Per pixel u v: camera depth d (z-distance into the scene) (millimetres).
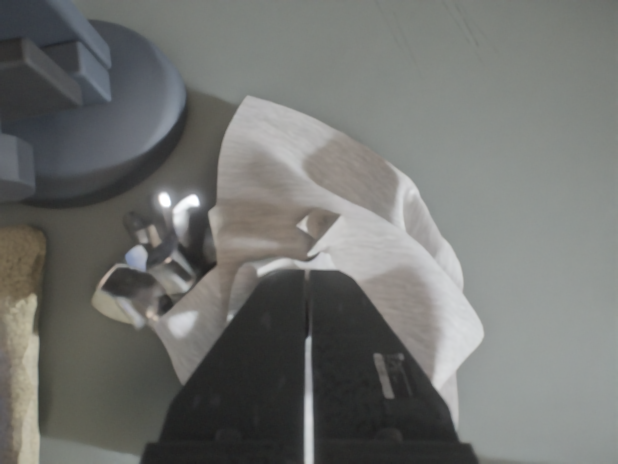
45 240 210
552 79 221
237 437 100
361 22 232
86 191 205
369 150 210
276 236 177
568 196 211
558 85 221
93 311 212
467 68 224
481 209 212
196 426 108
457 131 219
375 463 93
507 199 212
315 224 176
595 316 201
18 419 179
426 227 202
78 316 212
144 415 202
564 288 203
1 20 165
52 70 155
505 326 202
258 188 186
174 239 181
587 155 214
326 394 115
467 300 205
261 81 228
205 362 125
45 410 205
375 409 111
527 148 216
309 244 174
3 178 146
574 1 228
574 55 223
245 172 192
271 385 118
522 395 196
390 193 198
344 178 214
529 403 196
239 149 201
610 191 210
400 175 200
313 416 110
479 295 205
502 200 212
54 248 218
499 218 210
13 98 159
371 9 233
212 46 233
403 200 203
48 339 210
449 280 183
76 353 209
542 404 195
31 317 191
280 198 183
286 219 178
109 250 216
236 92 228
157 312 194
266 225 179
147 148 206
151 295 178
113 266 167
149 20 238
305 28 233
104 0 241
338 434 106
